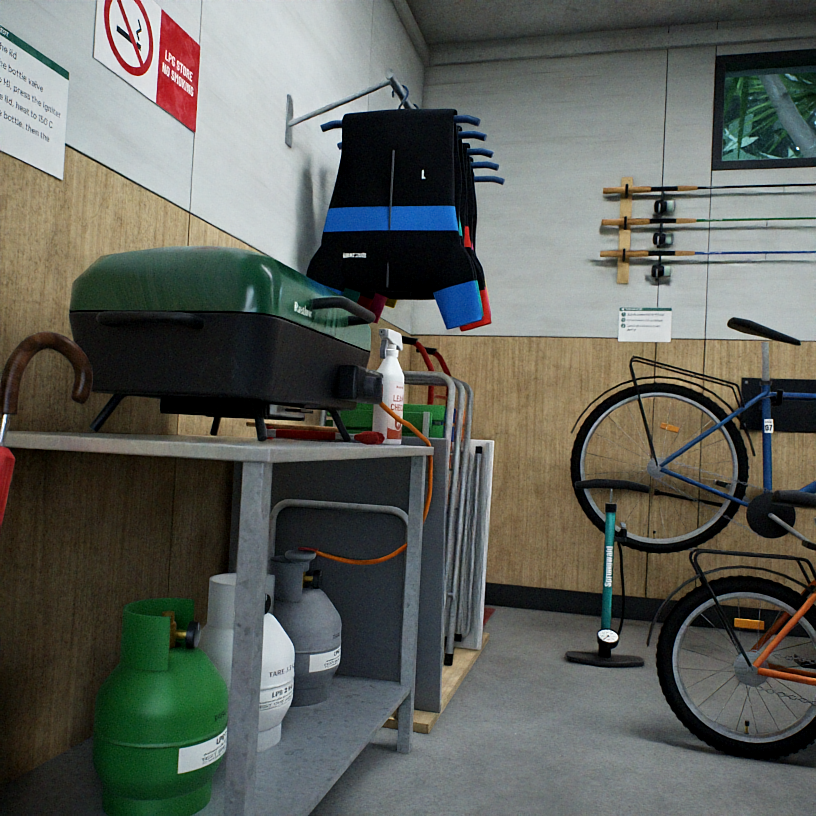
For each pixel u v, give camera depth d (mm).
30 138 1283
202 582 1893
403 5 3246
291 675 1487
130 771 1140
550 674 2535
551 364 3534
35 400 1323
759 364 3316
